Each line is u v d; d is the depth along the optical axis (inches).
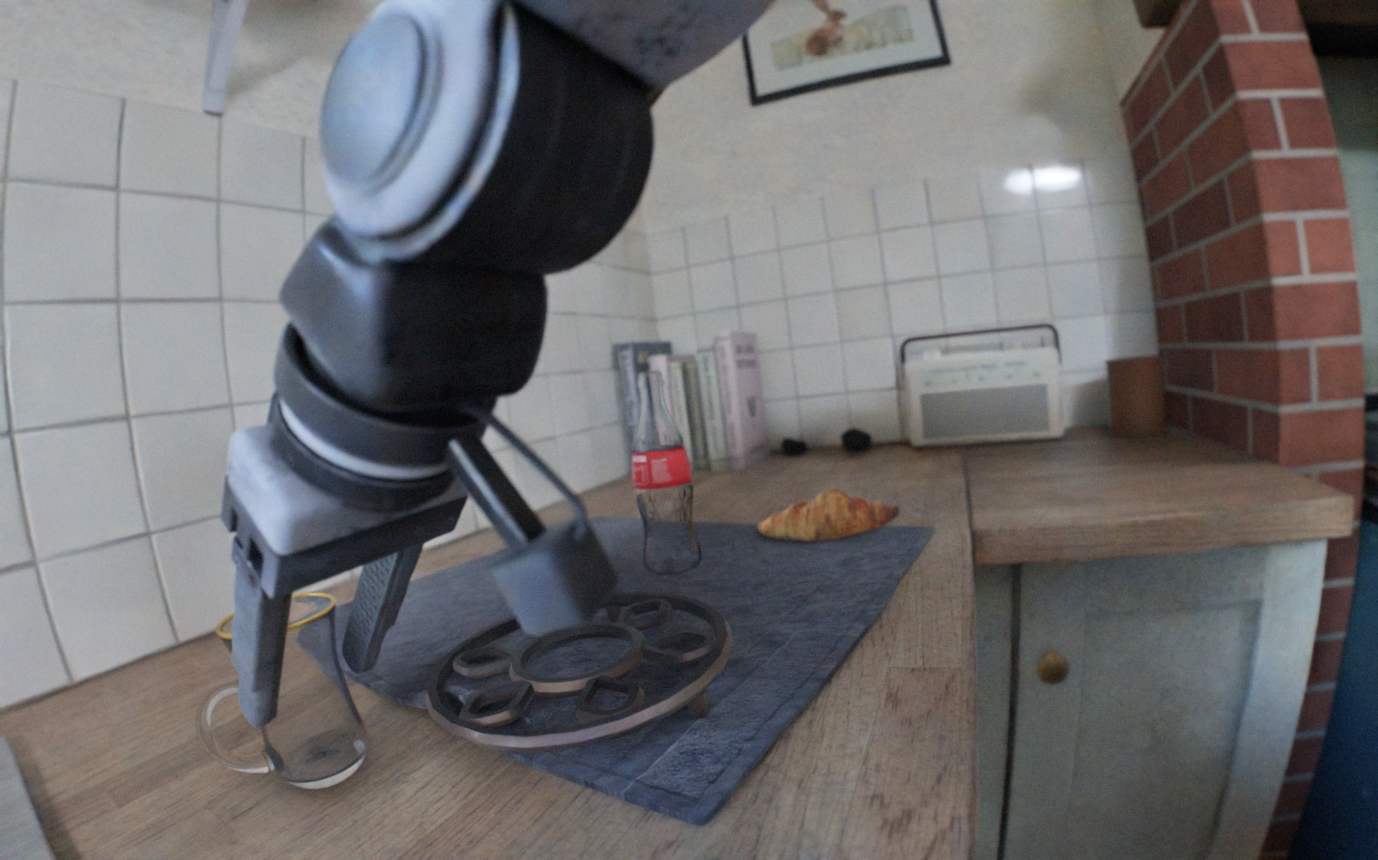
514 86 4.03
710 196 48.50
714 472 41.47
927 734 9.42
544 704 11.79
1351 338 18.74
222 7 16.64
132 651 13.91
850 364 45.77
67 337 12.77
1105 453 29.68
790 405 48.05
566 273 39.57
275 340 20.34
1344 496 15.25
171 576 15.68
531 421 35.33
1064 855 22.43
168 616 15.35
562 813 8.41
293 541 5.67
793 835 7.50
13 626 10.42
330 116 4.33
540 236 5.42
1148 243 35.68
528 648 13.06
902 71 40.80
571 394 39.32
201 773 8.77
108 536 13.77
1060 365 39.75
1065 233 38.27
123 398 14.60
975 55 38.77
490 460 6.45
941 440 39.45
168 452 16.06
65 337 12.70
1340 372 19.17
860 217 43.87
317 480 5.78
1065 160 37.40
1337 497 15.37
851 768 8.87
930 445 39.96
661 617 14.27
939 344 42.99
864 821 7.56
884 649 12.91
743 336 42.98
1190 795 19.88
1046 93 37.29
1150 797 20.65
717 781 8.79
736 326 48.89
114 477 14.16
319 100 21.98
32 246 11.46
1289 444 20.60
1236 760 18.72
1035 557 20.12
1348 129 27.87
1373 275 28.88
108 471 13.98
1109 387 33.43
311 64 21.34
